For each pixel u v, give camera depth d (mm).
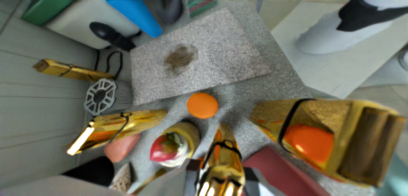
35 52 215
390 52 240
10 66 183
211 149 71
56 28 213
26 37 210
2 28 187
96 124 80
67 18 197
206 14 213
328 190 98
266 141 124
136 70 225
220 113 151
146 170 165
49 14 184
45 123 200
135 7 167
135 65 231
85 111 262
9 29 194
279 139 60
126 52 274
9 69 181
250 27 172
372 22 181
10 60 185
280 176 79
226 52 163
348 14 191
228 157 54
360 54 257
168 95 178
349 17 192
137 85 211
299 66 293
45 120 201
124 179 157
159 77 197
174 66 192
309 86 273
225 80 151
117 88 184
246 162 119
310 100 56
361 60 253
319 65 278
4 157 156
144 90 201
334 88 256
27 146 176
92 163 179
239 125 138
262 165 99
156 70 205
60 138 212
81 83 272
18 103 180
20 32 204
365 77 243
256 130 130
